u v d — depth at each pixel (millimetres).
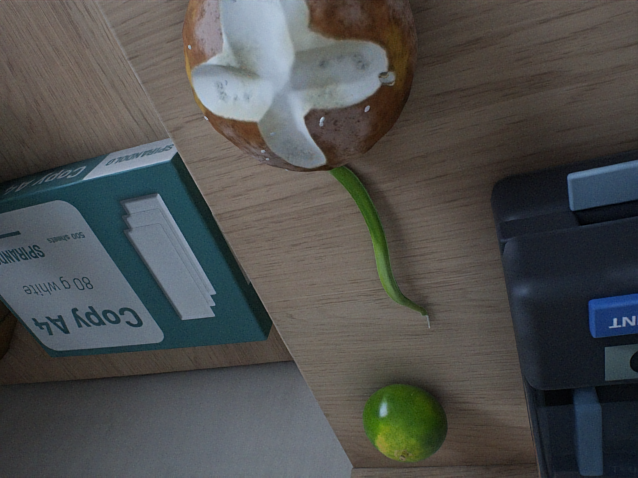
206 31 169
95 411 660
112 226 430
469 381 333
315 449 494
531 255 178
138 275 463
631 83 200
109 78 401
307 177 258
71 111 427
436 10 198
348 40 160
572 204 189
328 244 283
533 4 190
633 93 202
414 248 273
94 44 385
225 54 167
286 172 258
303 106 172
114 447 594
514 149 228
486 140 227
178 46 228
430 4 197
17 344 680
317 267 295
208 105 190
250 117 180
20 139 456
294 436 516
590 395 224
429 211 257
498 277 275
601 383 187
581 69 201
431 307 298
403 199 255
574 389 229
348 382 359
